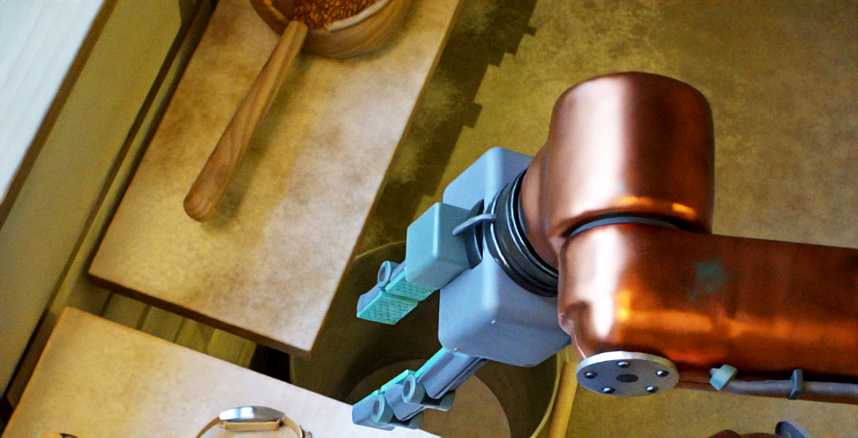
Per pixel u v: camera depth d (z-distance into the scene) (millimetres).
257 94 1278
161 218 1317
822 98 2403
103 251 1305
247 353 1935
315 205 1334
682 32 2421
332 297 1311
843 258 823
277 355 2067
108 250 1306
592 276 805
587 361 806
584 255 812
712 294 805
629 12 2425
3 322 1193
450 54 2382
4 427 1272
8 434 1231
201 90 1359
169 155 1338
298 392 1258
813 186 2356
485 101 2359
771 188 2350
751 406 2243
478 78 2370
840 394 817
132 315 1477
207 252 1312
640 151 814
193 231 1315
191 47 1379
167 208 1320
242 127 1266
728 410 2239
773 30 2433
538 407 2023
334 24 1297
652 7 2431
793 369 814
